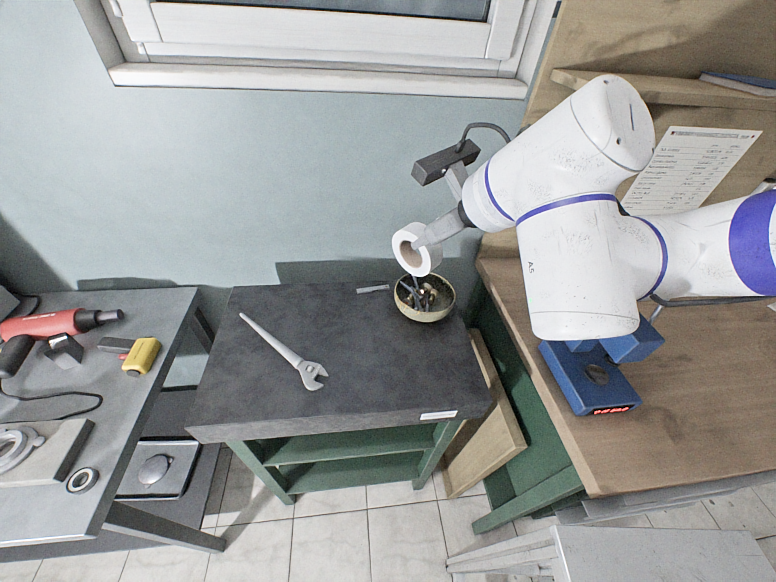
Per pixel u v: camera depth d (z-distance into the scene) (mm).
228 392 623
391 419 648
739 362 751
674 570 447
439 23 630
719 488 603
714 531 484
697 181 879
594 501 695
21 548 944
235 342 711
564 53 617
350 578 1077
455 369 693
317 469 1147
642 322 557
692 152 809
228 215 829
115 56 604
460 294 1174
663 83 589
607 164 268
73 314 778
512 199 352
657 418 634
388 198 848
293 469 1142
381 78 649
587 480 560
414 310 725
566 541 467
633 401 616
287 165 752
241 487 1257
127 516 650
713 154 820
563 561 452
